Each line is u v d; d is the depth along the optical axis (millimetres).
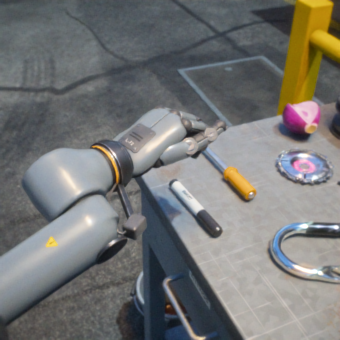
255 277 687
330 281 678
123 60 3173
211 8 3932
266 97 2821
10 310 492
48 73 3014
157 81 2958
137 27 3602
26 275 495
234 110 2702
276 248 706
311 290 671
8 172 2250
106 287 1749
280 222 775
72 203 537
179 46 3356
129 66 3107
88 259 526
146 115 656
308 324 629
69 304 1689
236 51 3309
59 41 3386
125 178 602
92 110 2685
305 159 898
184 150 640
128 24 3644
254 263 707
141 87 2897
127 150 611
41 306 1678
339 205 808
